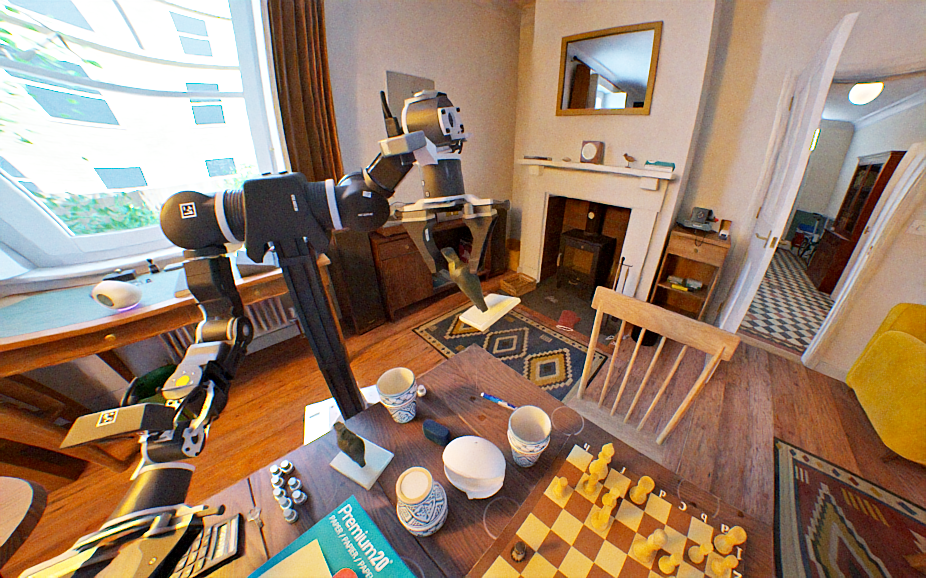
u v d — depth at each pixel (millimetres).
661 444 778
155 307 785
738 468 1058
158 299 834
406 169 493
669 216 1791
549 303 2449
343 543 288
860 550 696
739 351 1870
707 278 2046
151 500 213
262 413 1212
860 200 2731
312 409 808
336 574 248
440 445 496
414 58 1808
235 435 1069
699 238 1708
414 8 1652
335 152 1603
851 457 999
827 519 781
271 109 1178
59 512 701
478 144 2564
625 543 338
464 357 731
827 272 2874
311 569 250
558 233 2809
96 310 722
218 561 261
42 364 619
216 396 346
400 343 1838
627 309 793
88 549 197
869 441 1063
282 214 421
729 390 1518
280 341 1738
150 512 208
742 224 1775
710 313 2105
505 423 551
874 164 2609
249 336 449
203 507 231
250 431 1108
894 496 835
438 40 1883
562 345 1900
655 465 465
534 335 1995
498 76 2446
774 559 700
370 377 1534
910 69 955
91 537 190
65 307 723
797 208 4536
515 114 2796
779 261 4062
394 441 495
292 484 372
